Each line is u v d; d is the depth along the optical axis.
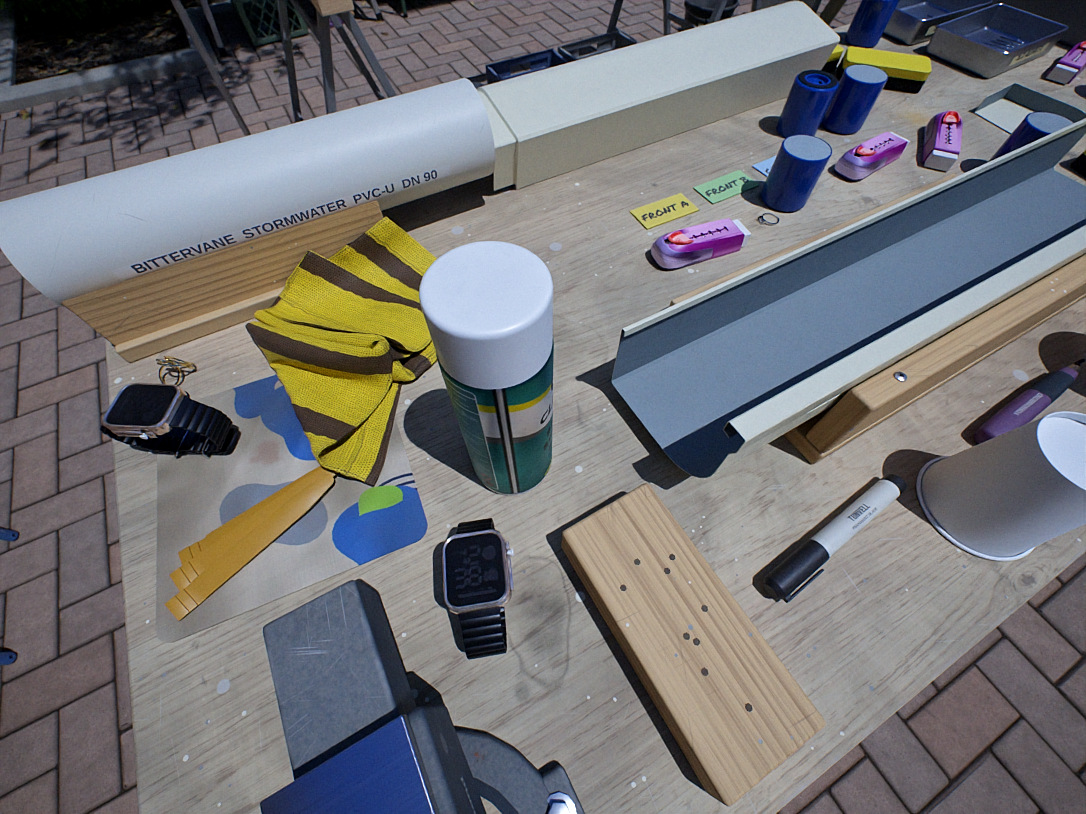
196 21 2.823
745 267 0.453
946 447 0.368
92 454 1.358
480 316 0.197
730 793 0.231
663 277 0.471
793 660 0.292
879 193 0.539
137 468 0.367
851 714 0.277
